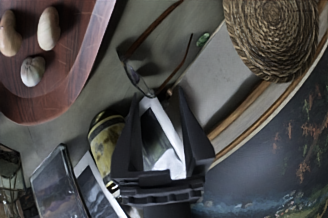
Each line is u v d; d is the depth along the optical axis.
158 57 0.256
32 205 0.173
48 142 0.178
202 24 0.261
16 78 0.062
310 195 0.189
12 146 0.092
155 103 0.333
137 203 0.104
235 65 0.365
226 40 0.371
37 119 0.110
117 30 0.149
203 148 0.115
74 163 0.332
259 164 0.324
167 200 0.106
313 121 0.202
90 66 0.134
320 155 0.177
